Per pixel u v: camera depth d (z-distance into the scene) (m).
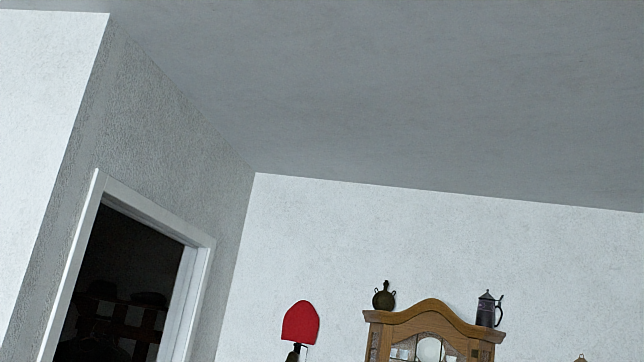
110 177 1.954
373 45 1.790
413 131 2.381
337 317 2.992
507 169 2.610
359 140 2.584
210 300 2.911
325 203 3.209
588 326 2.747
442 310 2.693
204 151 2.669
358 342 2.930
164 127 2.295
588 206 2.909
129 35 2.000
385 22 1.658
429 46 1.740
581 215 2.920
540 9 1.481
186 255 2.824
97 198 1.896
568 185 2.671
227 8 1.732
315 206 3.215
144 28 1.939
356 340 2.935
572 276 2.834
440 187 3.029
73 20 1.902
